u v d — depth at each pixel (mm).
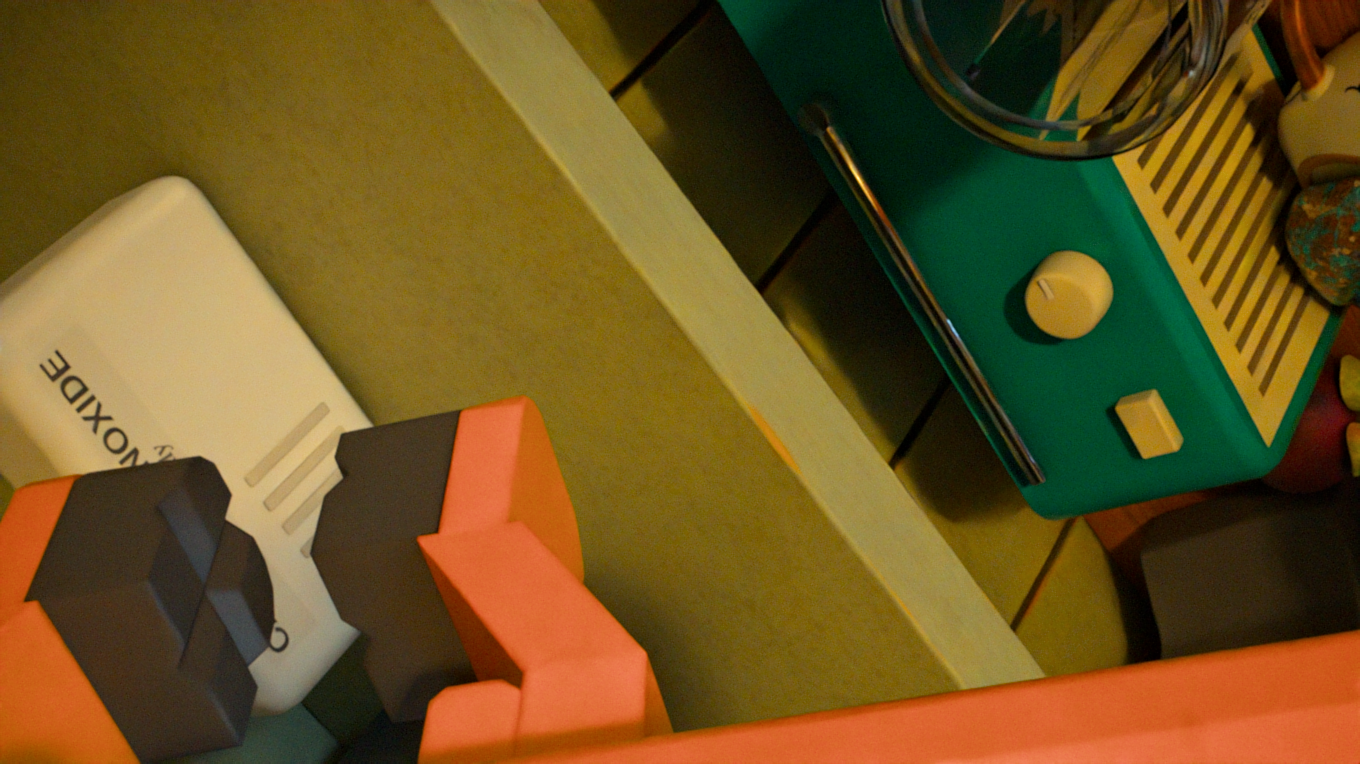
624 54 717
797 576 412
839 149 578
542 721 108
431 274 401
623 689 109
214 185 415
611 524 431
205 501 141
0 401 378
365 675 529
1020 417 628
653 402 396
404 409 437
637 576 439
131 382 393
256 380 417
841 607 413
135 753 141
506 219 379
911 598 406
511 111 359
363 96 374
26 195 450
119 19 392
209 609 141
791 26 565
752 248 743
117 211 402
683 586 434
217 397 409
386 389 436
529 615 116
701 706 463
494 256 388
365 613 132
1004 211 574
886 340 789
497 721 109
